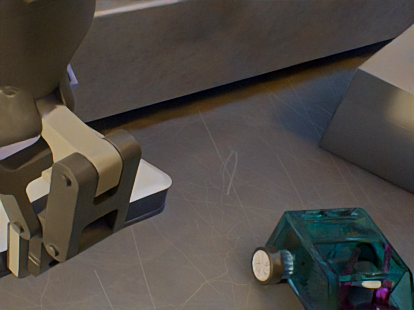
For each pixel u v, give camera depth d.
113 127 0.779
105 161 0.335
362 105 0.791
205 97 0.841
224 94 0.852
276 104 0.859
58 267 0.649
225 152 0.789
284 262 0.675
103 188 0.345
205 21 0.724
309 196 0.771
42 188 0.450
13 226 0.385
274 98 0.866
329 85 0.904
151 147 0.771
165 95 0.754
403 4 0.894
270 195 0.760
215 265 0.686
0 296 0.618
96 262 0.661
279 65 0.830
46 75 0.334
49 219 0.362
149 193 0.463
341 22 0.847
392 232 0.761
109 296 0.640
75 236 0.360
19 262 0.409
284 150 0.810
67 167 0.330
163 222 0.707
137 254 0.676
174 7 0.690
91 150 0.336
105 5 0.657
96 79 0.689
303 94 0.882
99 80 0.692
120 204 0.365
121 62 0.694
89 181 0.334
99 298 0.637
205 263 0.685
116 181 0.347
